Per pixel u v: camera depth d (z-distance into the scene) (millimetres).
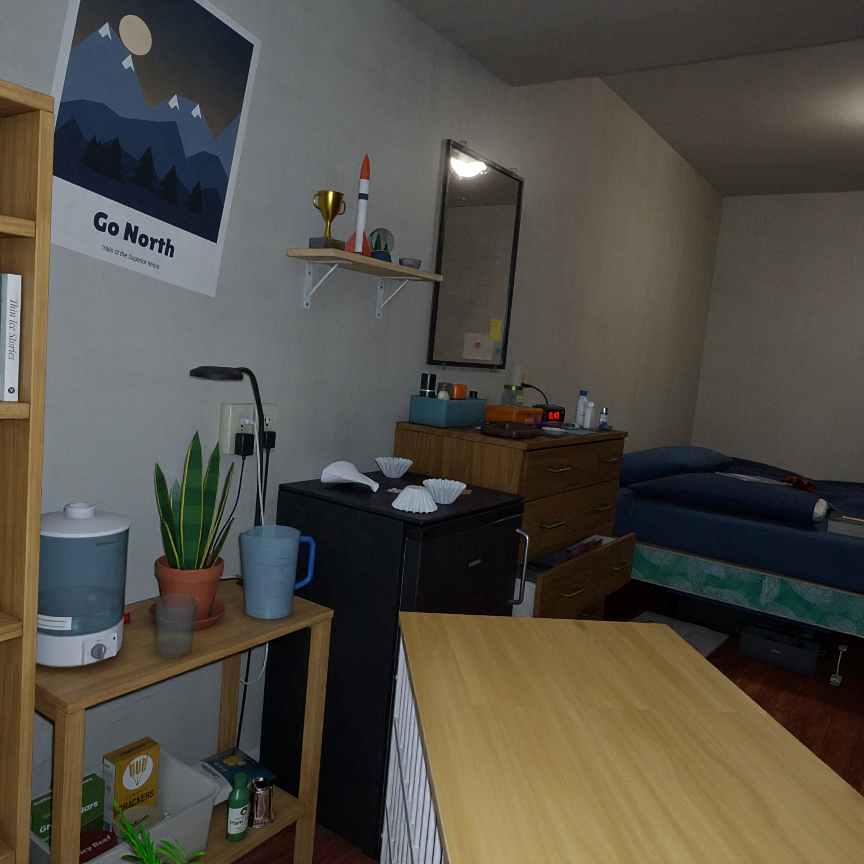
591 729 1123
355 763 1709
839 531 3006
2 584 1091
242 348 1720
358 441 2120
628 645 1478
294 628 1508
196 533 1435
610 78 3098
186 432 1623
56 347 1358
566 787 963
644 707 1213
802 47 2649
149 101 1441
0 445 1078
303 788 1637
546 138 2794
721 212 4951
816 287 4645
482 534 1797
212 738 1813
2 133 1040
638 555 3370
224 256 1642
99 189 1383
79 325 1389
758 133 3614
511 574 1961
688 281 4551
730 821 923
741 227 4883
